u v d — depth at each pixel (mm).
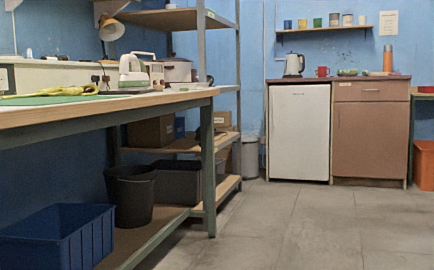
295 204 2886
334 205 2851
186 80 2455
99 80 1923
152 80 2086
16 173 1751
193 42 3838
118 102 1186
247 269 1932
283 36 3808
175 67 2413
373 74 3293
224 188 2860
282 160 3432
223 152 3824
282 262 1997
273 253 2098
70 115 977
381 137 3187
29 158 1823
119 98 1216
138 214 2017
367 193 3124
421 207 2773
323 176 3354
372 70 3633
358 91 3187
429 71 3505
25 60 1499
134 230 1999
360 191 3181
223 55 3998
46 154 1927
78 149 2161
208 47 4029
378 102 3159
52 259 1414
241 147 3200
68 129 1034
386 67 3436
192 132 3201
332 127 3300
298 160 3393
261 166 4054
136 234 1947
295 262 1995
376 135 3195
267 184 3433
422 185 3153
